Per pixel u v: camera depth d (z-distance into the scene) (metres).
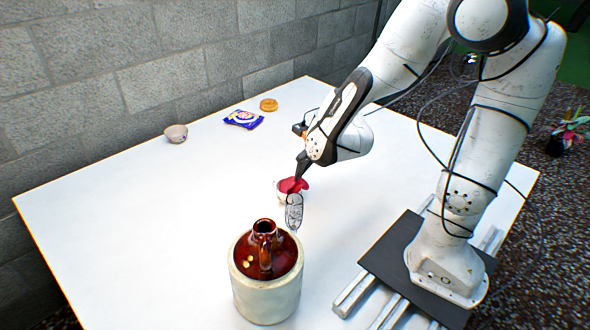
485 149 0.593
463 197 0.604
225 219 1.062
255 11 1.558
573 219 2.099
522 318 1.570
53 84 1.089
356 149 0.774
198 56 1.445
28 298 1.378
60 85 1.106
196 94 1.531
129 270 0.904
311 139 0.747
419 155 1.377
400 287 0.843
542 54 0.492
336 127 0.696
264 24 1.635
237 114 1.498
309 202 1.137
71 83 1.128
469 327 1.528
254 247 0.697
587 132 2.500
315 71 2.128
